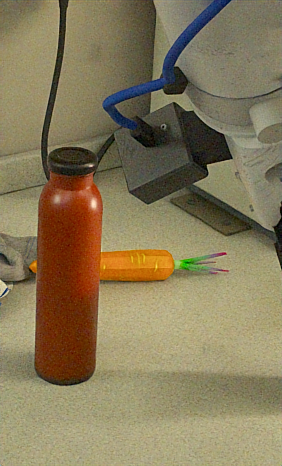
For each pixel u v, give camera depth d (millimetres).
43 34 1388
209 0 551
